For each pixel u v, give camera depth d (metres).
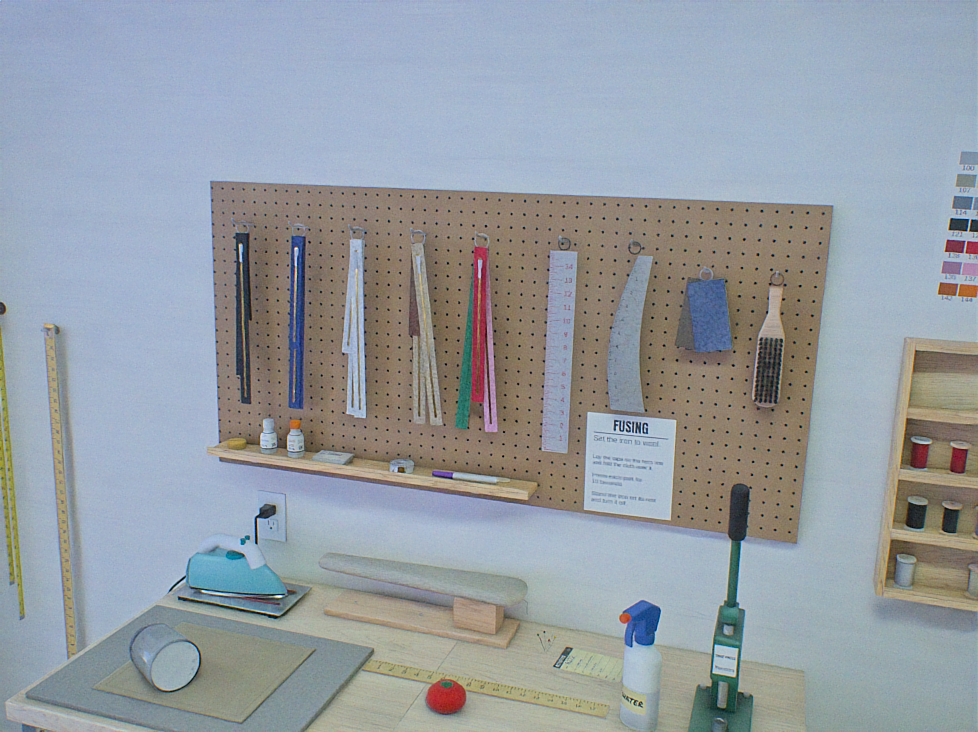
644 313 1.746
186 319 2.092
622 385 1.746
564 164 1.762
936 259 1.591
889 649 1.751
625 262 1.738
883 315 1.640
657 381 1.763
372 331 1.928
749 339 1.696
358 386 1.912
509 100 1.770
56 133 2.103
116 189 2.082
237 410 2.069
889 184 1.596
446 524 1.990
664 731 1.593
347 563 1.956
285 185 1.924
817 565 1.762
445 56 1.792
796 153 1.632
